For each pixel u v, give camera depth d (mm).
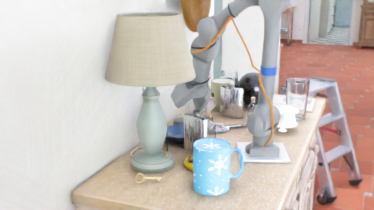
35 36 1042
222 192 1185
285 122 1609
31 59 1038
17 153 1026
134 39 1174
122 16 1193
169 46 1186
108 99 1368
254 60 3828
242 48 3838
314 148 1810
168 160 1334
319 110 1902
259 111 1380
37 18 1042
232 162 1385
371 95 6070
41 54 1068
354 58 8670
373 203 3241
